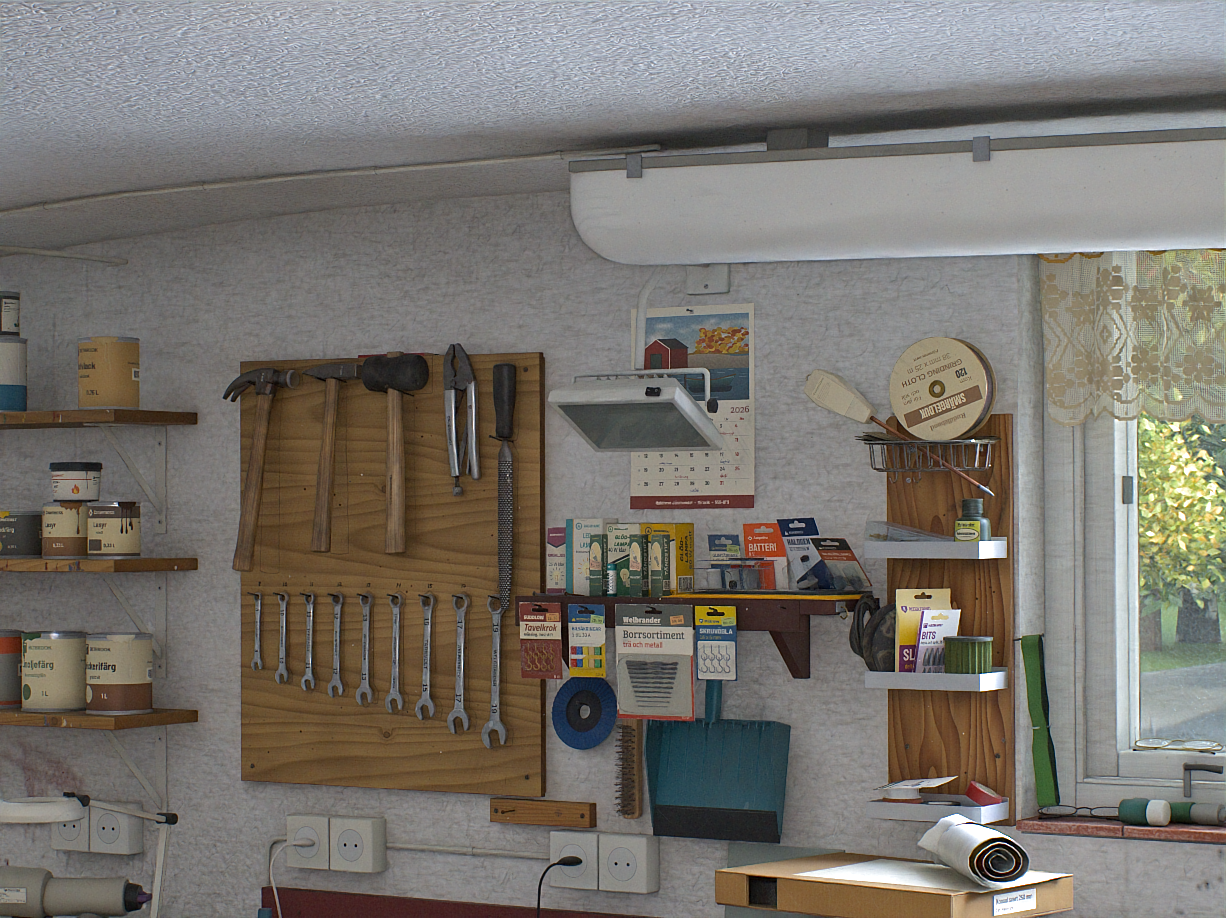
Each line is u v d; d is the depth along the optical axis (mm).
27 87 3191
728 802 4231
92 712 4686
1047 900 3825
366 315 4622
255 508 4629
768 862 4014
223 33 2765
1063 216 3473
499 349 4487
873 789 4040
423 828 4549
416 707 4510
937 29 2864
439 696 4508
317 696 4632
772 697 4228
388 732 4558
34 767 4977
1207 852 3879
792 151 3648
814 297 4201
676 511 4317
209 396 4787
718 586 4252
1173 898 3903
